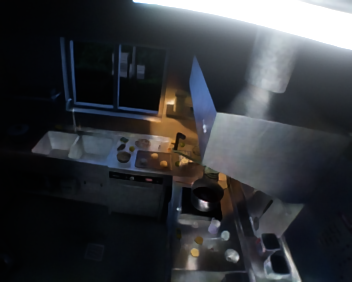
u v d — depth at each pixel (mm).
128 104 5469
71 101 2363
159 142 2704
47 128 2619
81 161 2222
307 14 142
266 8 142
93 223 2620
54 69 2218
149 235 2615
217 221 1749
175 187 2126
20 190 2587
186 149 2675
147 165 2328
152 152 2508
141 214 2704
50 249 2222
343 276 715
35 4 1821
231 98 863
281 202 1175
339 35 151
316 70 1032
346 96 823
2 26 1933
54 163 2253
